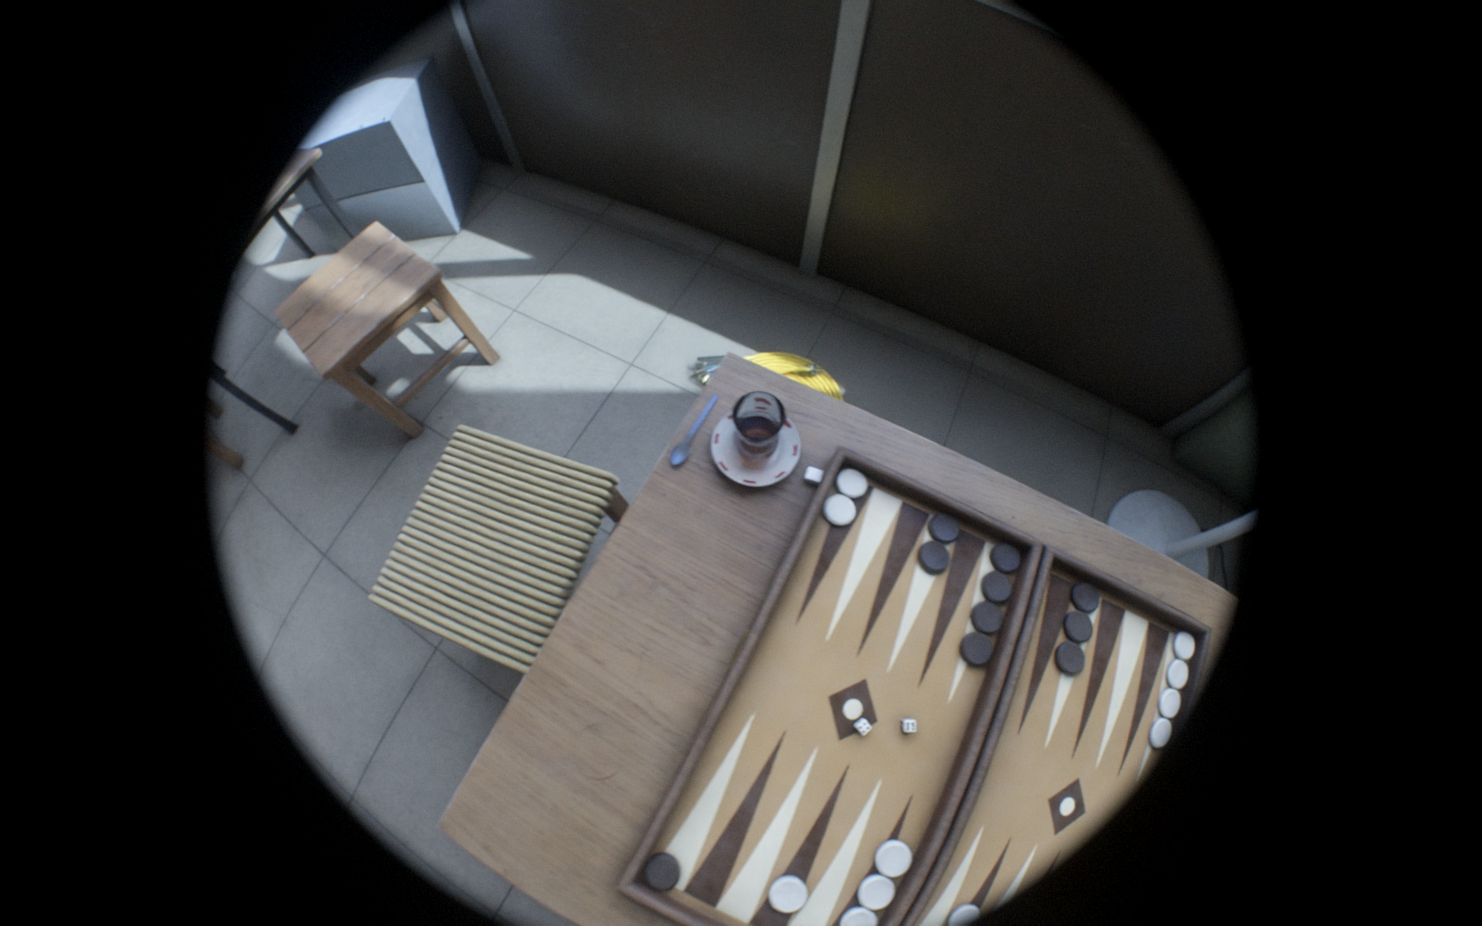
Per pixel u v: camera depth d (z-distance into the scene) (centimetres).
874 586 46.9
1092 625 44.2
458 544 68.6
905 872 36.5
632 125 115.3
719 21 82.3
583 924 35.1
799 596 46.5
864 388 116.3
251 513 103.1
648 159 123.3
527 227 139.6
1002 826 37.7
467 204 145.0
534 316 125.6
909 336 122.5
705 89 97.4
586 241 136.6
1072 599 45.6
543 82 114.3
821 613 45.9
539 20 96.8
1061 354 111.0
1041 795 38.6
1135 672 42.6
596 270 131.9
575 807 39.5
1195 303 80.0
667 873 36.3
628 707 43.2
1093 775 38.9
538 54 106.4
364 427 112.6
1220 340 81.9
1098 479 106.4
